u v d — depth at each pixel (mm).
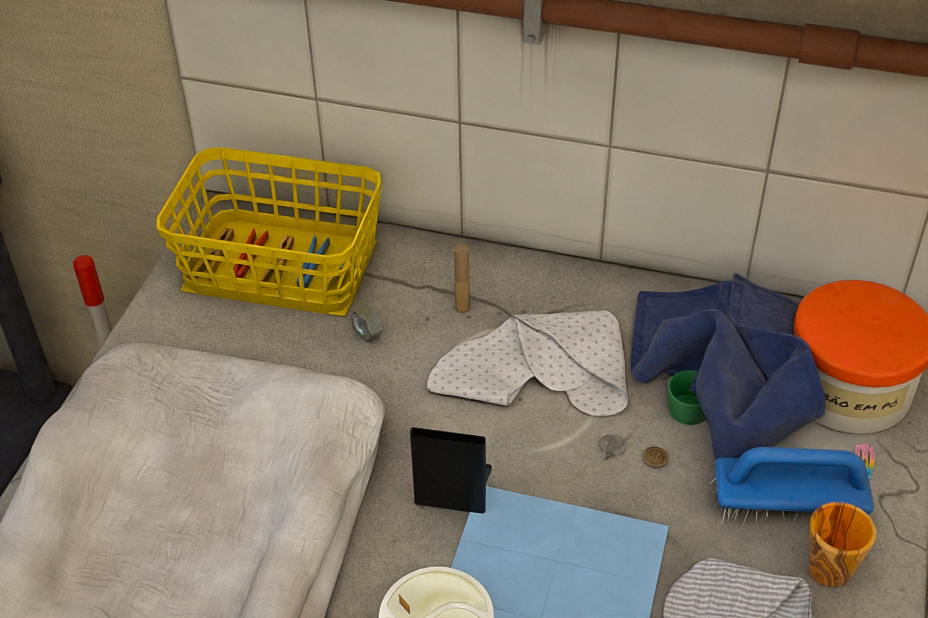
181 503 1112
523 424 1197
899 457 1164
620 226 1312
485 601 1001
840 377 1134
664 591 1067
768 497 1095
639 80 1187
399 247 1373
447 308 1306
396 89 1271
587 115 1230
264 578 1018
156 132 1412
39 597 1041
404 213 1382
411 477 1154
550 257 1359
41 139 1469
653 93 1193
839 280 1282
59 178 1505
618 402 1210
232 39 1285
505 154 1289
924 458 1163
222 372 1195
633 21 1101
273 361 1257
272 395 1137
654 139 1227
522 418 1202
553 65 1202
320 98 1305
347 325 1291
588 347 1248
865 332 1157
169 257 1366
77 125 1438
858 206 1216
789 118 1171
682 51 1154
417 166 1332
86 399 1129
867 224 1227
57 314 1686
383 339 1276
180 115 1385
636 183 1269
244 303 1315
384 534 1111
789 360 1144
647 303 1302
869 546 1024
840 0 1087
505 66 1217
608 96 1208
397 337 1278
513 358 1244
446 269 1347
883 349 1142
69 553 1075
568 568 1083
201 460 1122
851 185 1202
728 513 1107
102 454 1123
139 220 1517
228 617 1038
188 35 1297
